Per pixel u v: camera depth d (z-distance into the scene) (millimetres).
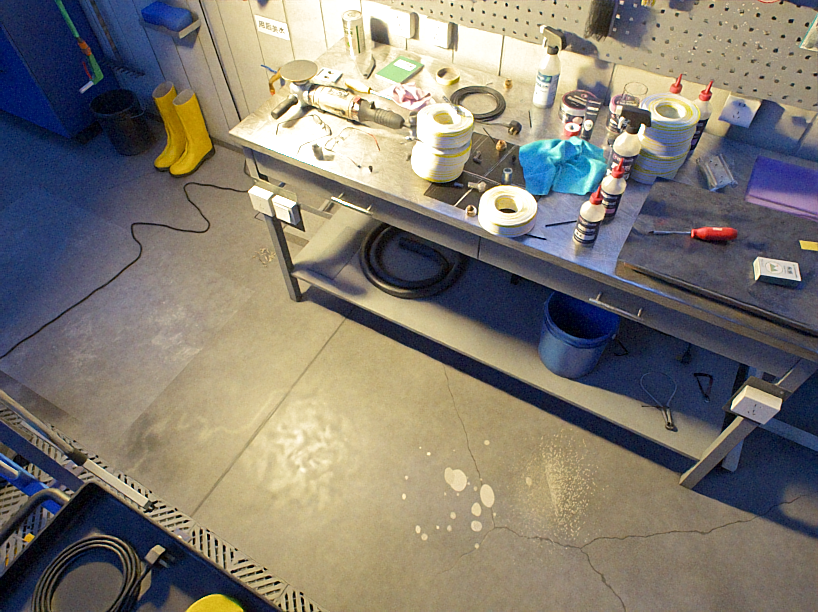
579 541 1929
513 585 1854
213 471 2113
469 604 1825
